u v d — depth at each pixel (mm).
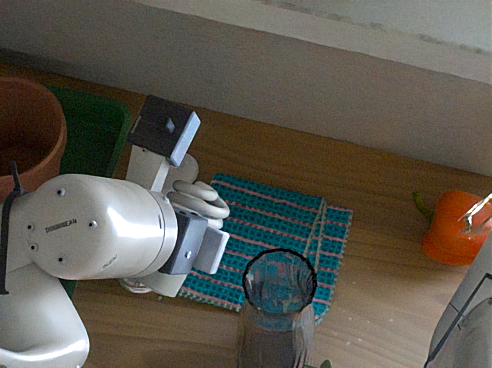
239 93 1456
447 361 867
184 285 1383
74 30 1432
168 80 1472
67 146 1473
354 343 1370
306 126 1480
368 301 1392
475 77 958
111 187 939
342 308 1388
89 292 1394
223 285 1386
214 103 1489
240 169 1465
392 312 1387
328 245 1415
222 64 1414
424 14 942
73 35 1441
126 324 1377
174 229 1025
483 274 954
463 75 959
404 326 1379
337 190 1454
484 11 945
